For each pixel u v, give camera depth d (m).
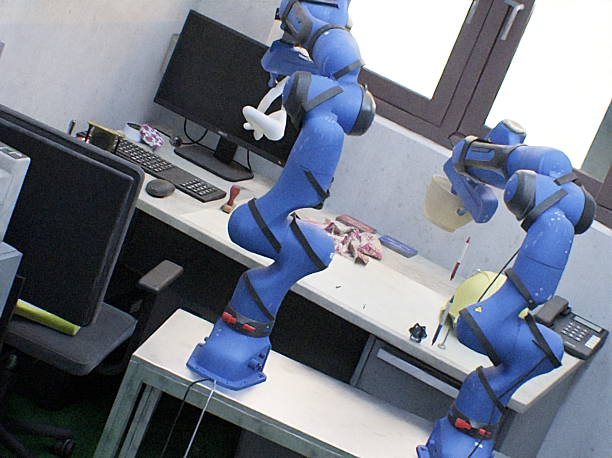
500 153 3.897
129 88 4.805
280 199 3.674
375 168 4.802
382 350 4.059
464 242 4.720
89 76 4.554
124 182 3.688
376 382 4.113
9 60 4.140
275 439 3.656
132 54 4.723
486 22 4.719
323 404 3.825
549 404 4.421
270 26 4.881
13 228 3.790
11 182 3.564
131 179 3.685
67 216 3.747
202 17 4.787
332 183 4.862
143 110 4.956
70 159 3.704
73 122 4.350
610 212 4.642
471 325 3.636
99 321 4.165
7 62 4.135
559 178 3.708
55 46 4.312
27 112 4.340
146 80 4.880
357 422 3.802
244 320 3.745
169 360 3.721
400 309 4.225
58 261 3.786
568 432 4.664
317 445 3.640
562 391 4.534
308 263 3.723
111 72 4.659
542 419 4.434
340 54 3.708
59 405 4.650
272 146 4.728
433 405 4.059
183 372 3.687
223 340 3.733
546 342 3.648
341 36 3.771
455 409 3.724
